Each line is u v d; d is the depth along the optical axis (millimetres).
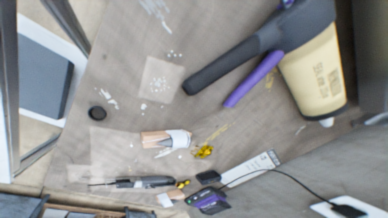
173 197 476
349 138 390
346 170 367
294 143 381
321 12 144
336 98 231
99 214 1860
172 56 195
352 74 249
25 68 565
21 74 578
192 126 294
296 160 463
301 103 256
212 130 309
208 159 388
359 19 168
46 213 1620
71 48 596
